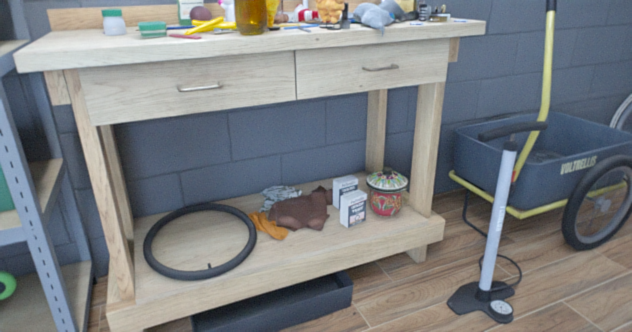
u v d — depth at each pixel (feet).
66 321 3.524
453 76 6.079
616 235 5.635
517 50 6.391
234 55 3.212
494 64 6.309
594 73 7.302
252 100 3.402
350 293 4.371
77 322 3.967
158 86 3.073
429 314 4.363
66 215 4.618
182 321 4.337
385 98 5.377
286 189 5.371
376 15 3.547
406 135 6.130
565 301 4.505
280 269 4.157
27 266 4.649
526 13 6.194
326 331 4.177
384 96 5.359
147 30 3.155
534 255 5.259
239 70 3.270
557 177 4.947
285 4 4.665
